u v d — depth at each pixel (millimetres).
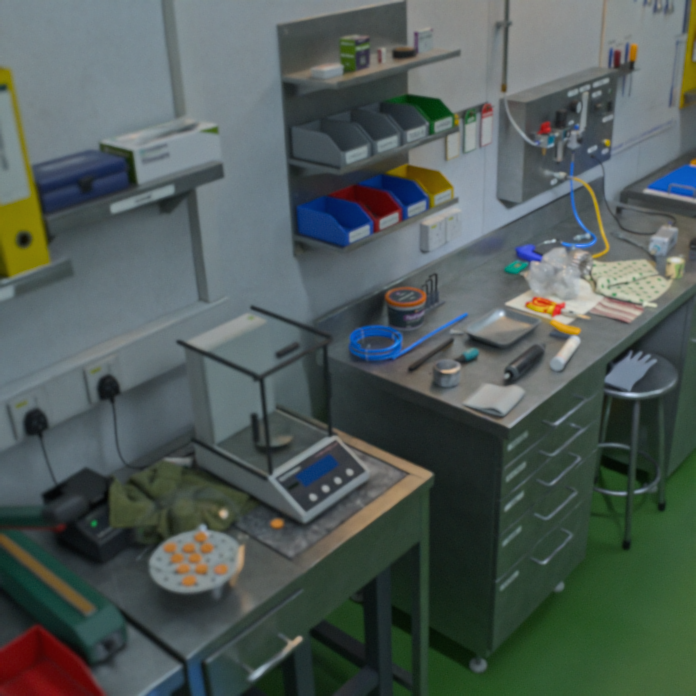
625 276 2762
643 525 3121
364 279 2637
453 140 2744
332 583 1845
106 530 1778
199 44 1963
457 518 2353
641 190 3544
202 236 2078
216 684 1624
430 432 2298
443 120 2400
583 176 3463
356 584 1915
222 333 1934
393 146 2276
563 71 3130
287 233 2341
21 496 1959
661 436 3034
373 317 2592
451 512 2360
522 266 2893
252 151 2169
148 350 2049
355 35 2192
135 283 2024
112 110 1850
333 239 2272
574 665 2587
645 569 2926
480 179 2937
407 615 2795
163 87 1926
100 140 1850
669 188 3447
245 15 2033
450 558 2433
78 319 1938
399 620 2778
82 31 1748
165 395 2189
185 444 2146
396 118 2418
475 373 2322
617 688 2506
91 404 1972
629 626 2710
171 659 1510
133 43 1840
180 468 1951
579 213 3339
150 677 1477
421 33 2339
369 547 1910
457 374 2256
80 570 1762
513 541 2351
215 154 1906
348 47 2160
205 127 1872
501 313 2598
